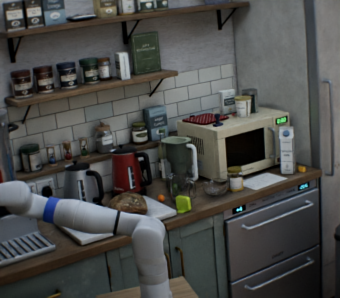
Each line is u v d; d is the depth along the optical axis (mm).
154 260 1773
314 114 2975
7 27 2550
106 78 2896
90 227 1788
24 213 1839
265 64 3199
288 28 2987
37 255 2311
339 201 3163
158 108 3096
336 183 3122
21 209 1803
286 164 2969
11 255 2327
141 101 3117
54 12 2664
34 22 2618
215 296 2802
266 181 2906
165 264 1804
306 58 2934
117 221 1813
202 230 2683
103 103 3000
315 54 2873
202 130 2938
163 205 2653
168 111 3221
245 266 2830
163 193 2885
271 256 2915
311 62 2908
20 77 2607
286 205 2905
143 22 3048
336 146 3069
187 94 3267
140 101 3114
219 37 3326
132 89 3076
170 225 2543
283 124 3066
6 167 2400
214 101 3376
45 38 2778
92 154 2977
